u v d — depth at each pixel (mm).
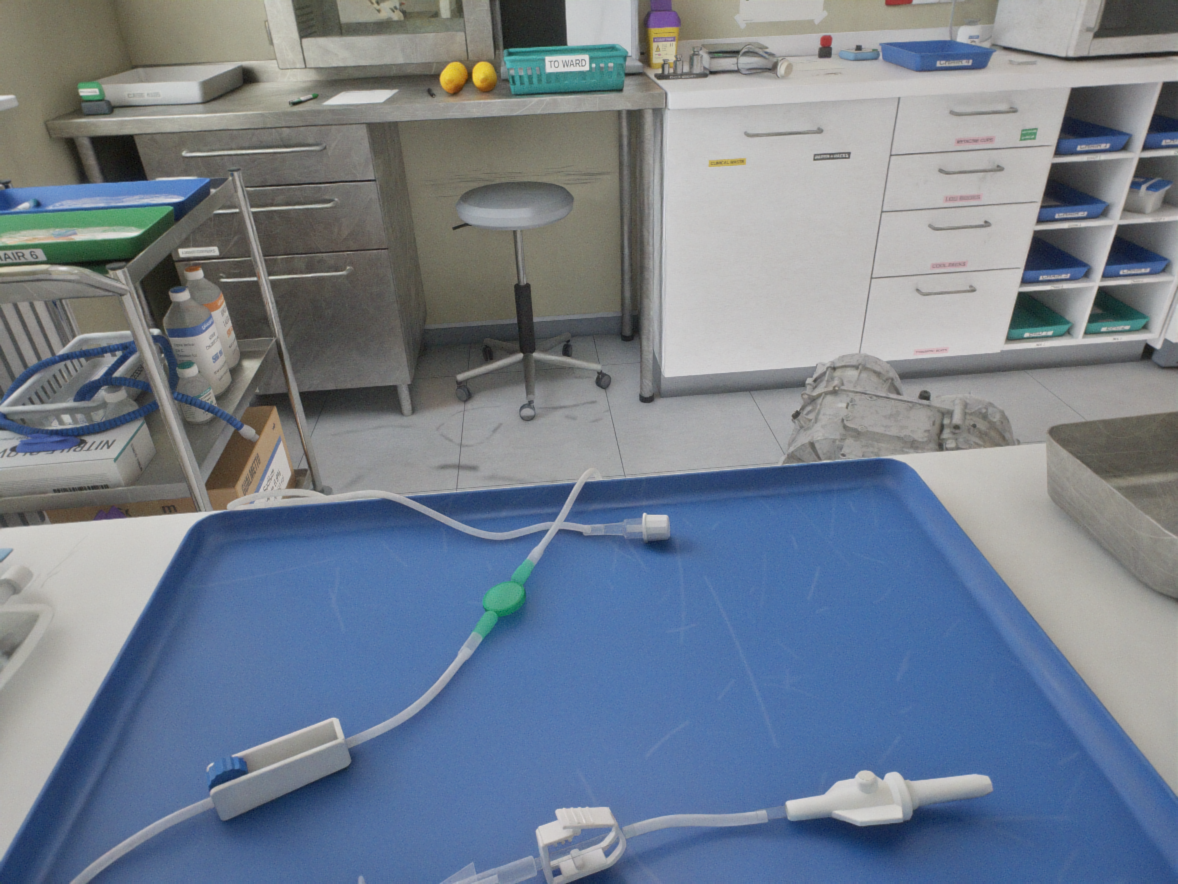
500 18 2291
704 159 2071
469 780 334
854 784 320
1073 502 461
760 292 2279
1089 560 442
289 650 401
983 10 2492
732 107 2012
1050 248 2549
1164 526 464
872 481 505
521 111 1975
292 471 1759
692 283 2245
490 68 2033
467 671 385
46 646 414
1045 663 369
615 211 2707
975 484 507
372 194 2060
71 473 1171
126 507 1417
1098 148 2197
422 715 363
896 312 2352
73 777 335
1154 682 369
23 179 1801
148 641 403
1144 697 362
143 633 401
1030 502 489
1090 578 430
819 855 301
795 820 308
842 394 1949
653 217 2185
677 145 2047
